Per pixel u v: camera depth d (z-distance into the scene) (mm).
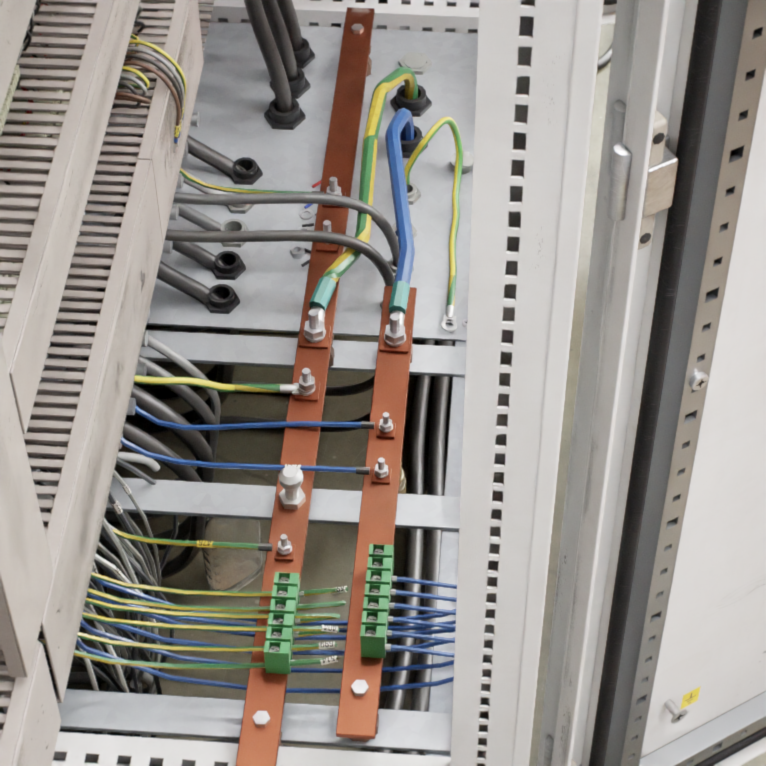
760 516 1272
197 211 1873
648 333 1038
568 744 1318
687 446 1121
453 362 1769
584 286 2148
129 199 1611
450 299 1815
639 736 1364
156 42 1753
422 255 1865
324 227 1779
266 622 1516
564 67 860
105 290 1665
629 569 1187
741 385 1143
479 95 876
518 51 906
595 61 864
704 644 1362
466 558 1141
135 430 1676
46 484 1577
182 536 1848
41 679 1331
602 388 1054
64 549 1381
